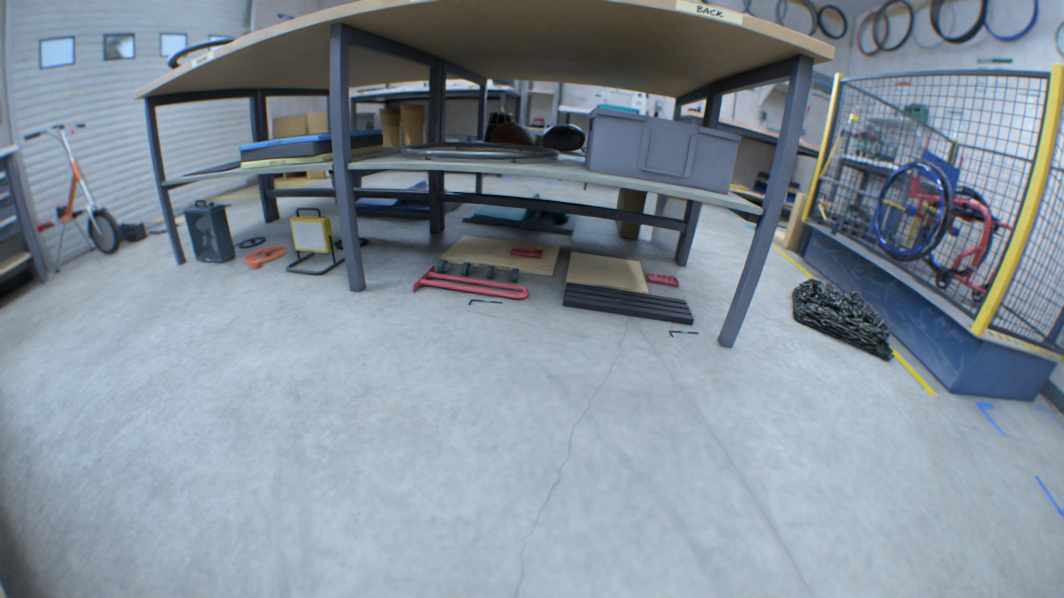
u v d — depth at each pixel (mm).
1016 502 325
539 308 1068
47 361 483
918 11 1309
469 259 1323
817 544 417
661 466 588
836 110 1422
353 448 562
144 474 380
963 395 747
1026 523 262
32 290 799
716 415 708
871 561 362
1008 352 615
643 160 835
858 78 1173
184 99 959
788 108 623
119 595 194
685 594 379
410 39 905
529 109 3564
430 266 1285
